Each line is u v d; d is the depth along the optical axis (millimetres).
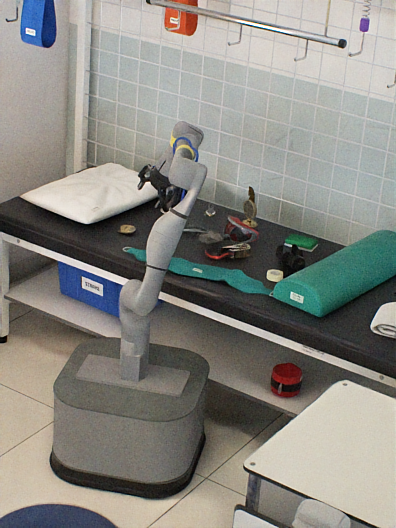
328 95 4167
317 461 2375
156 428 3524
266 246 4104
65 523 2718
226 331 4224
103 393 3624
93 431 3573
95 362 3773
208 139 4535
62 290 4387
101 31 4657
